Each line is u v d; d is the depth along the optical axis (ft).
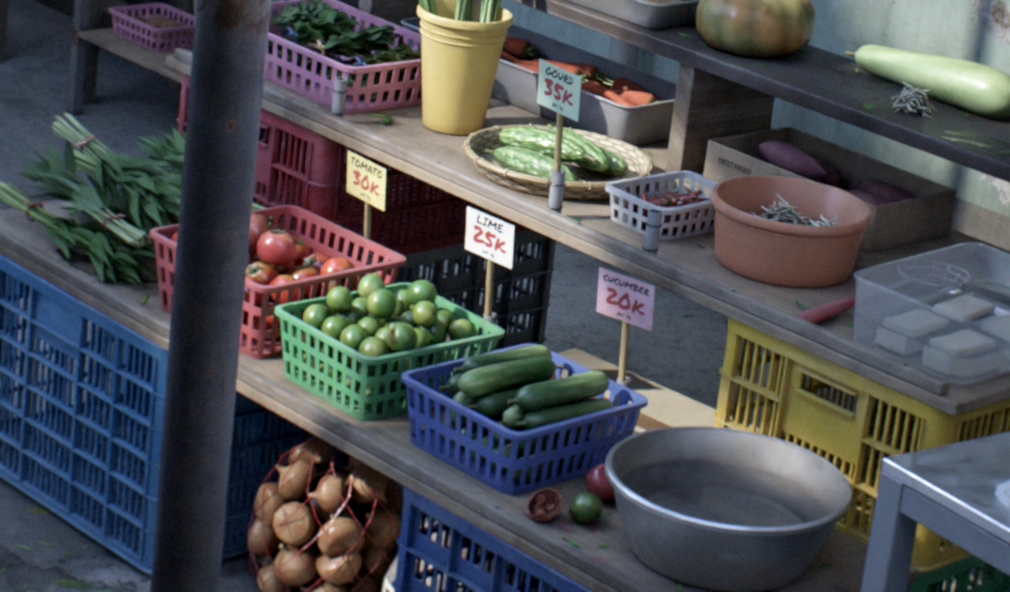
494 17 14.644
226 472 5.876
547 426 11.931
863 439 11.948
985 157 12.788
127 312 13.461
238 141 5.649
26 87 21.737
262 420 13.862
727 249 12.871
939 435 11.673
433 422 12.214
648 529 11.213
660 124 14.835
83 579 13.479
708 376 17.396
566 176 13.687
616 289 12.700
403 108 14.901
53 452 14.112
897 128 13.148
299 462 13.424
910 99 13.386
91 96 21.499
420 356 12.860
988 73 13.418
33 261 14.038
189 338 5.746
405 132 14.459
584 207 13.579
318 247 14.073
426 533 12.290
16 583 13.331
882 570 10.010
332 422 12.372
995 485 9.848
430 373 12.439
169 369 5.805
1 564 13.510
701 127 14.293
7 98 21.375
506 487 11.938
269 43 15.424
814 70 13.987
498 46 14.452
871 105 13.435
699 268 12.877
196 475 5.821
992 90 13.357
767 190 13.357
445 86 14.417
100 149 14.392
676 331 18.140
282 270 13.682
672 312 18.497
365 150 14.158
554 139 13.882
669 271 12.679
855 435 12.017
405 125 14.587
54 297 13.916
